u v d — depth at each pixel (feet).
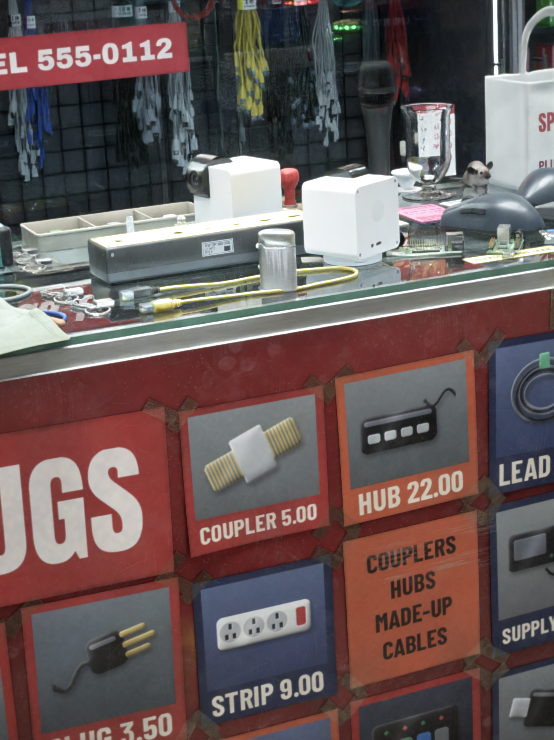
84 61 9.651
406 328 5.195
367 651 5.448
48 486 4.817
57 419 4.779
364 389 5.184
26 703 4.974
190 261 5.461
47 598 4.913
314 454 5.166
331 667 5.400
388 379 5.211
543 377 5.460
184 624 5.134
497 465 5.474
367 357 5.162
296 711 5.396
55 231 6.078
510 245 5.569
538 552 5.641
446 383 5.306
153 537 5.005
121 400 4.849
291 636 5.305
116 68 9.743
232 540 5.121
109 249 5.327
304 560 5.254
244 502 5.105
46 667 4.966
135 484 4.933
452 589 5.528
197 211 5.992
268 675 5.308
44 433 4.770
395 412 5.253
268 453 5.096
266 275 5.141
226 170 5.778
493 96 6.654
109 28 9.663
